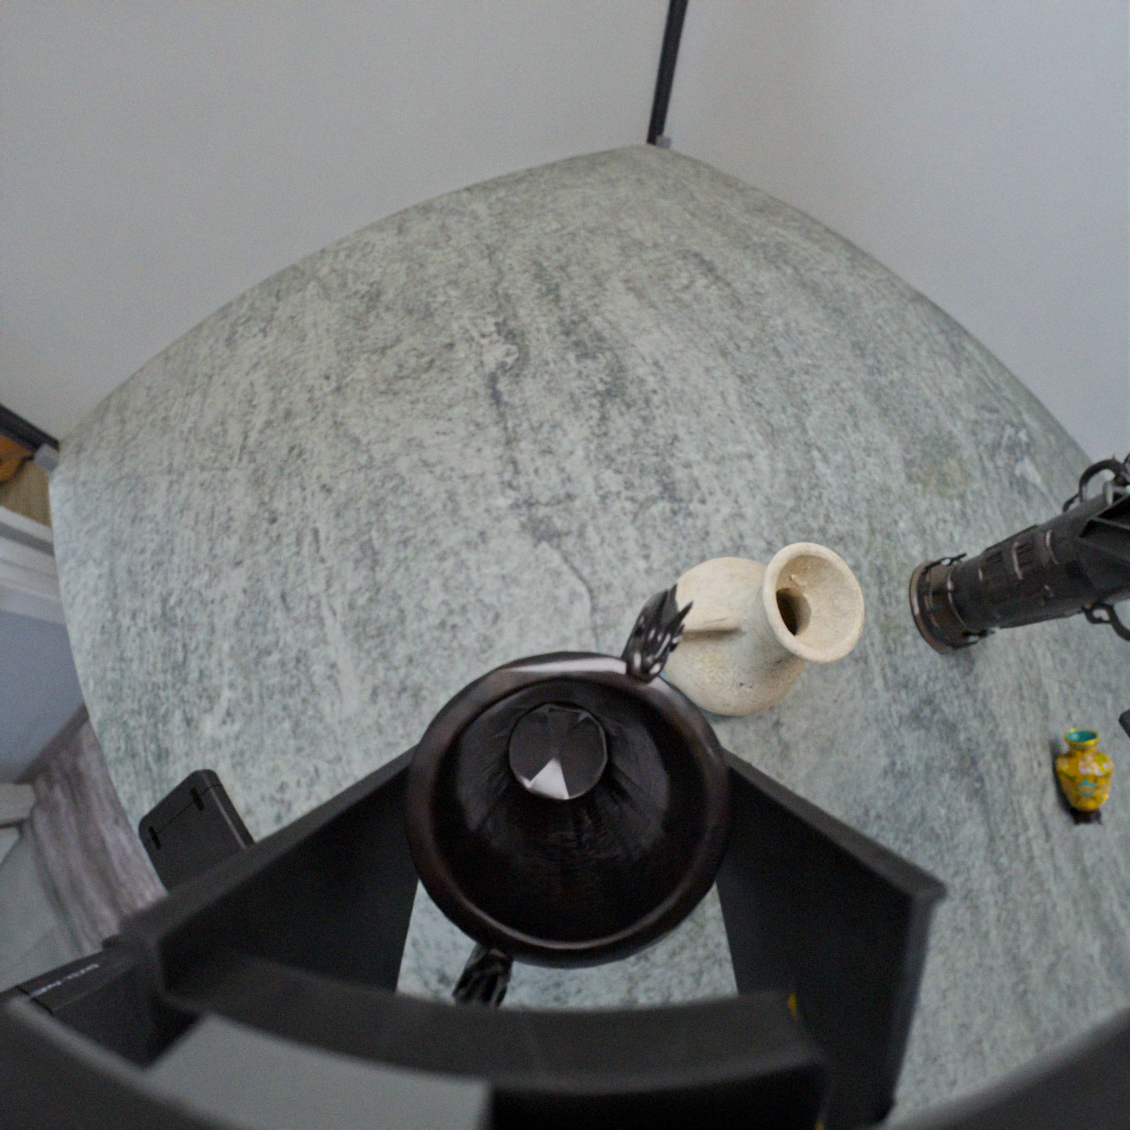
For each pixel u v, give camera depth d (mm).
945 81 192
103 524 228
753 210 400
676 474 250
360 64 212
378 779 62
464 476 245
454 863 68
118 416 265
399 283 313
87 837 663
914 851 174
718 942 162
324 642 209
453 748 73
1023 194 212
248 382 273
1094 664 213
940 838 176
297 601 216
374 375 273
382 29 195
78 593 208
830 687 209
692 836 70
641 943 59
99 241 184
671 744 82
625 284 317
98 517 230
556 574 226
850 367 299
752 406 273
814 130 320
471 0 206
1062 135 155
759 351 295
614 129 427
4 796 586
